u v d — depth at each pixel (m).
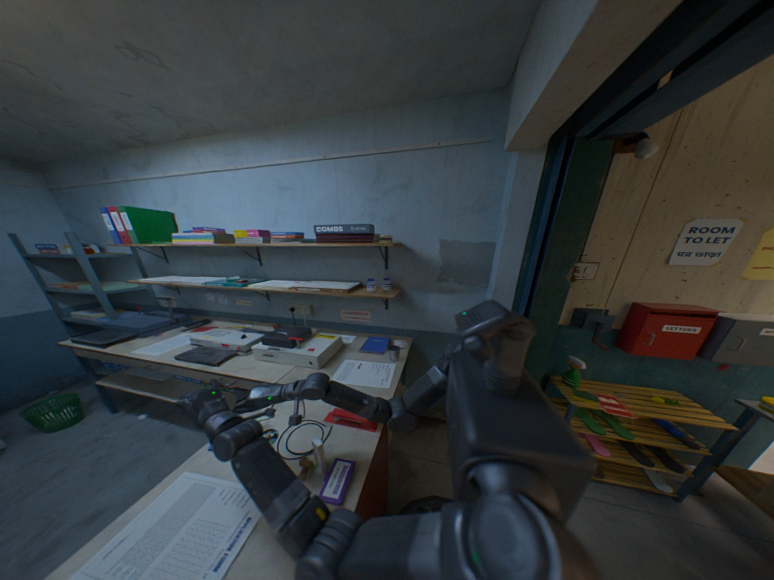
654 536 0.969
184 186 1.466
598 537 0.965
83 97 0.965
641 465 1.081
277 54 0.749
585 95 0.541
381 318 1.444
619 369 1.191
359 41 0.701
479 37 0.688
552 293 1.009
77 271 1.980
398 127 1.045
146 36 0.685
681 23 0.408
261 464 0.410
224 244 1.248
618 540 0.955
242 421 0.491
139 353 1.281
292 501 0.377
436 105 0.979
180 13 0.617
